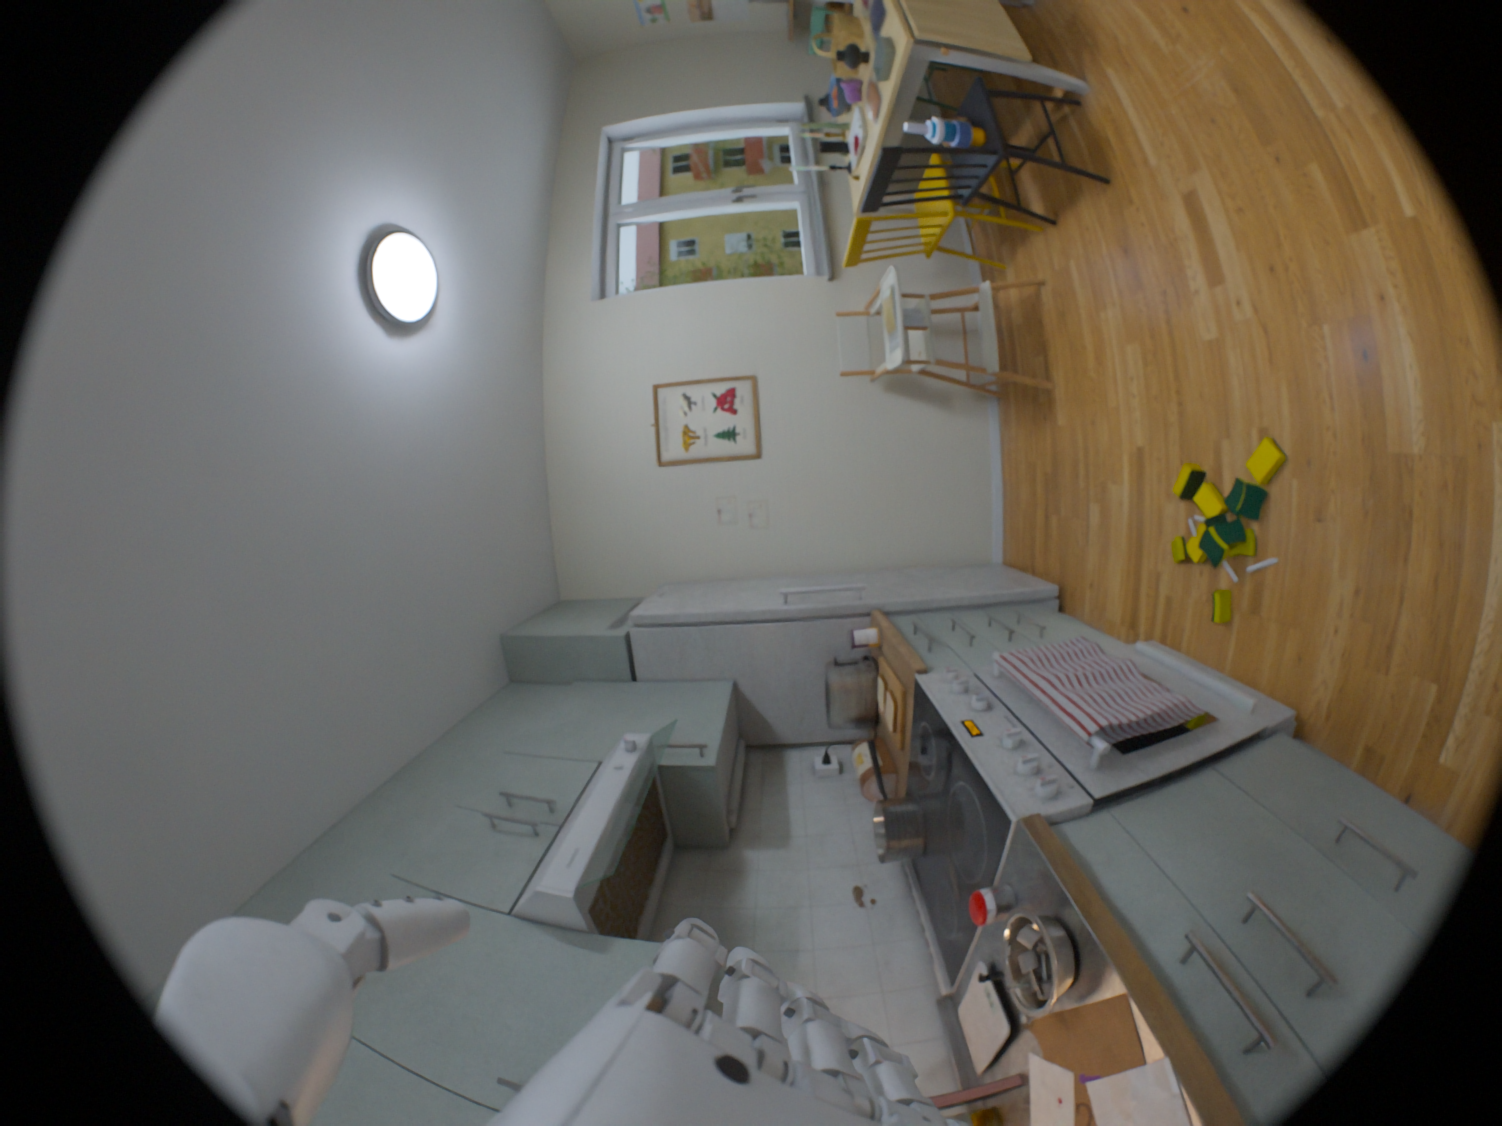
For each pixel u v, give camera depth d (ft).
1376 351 0.864
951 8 2.169
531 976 1.574
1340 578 1.467
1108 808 1.754
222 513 1.787
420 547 4.341
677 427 7.443
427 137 3.099
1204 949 0.668
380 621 3.611
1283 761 1.424
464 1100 0.681
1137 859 1.348
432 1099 0.608
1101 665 2.792
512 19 3.384
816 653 5.779
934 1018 1.923
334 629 2.971
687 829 4.052
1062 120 3.215
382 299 3.236
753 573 7.805
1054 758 2.273
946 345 7.096
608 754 4.087
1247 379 2.195
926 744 3.295
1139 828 1.530
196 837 0.995
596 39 5.468
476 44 3.002
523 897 2.101
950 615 5.500
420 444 4.312
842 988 2.337
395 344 3.679
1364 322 0.889
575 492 7.672
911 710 3.808
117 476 0.794
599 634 5.850
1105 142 2.756
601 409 7.437
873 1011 2.087
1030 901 1.481
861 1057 0.211
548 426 7.500
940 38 2.312
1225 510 2.659
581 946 1.863
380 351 3.464
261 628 2.134
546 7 4.038
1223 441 2.621
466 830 2.737
